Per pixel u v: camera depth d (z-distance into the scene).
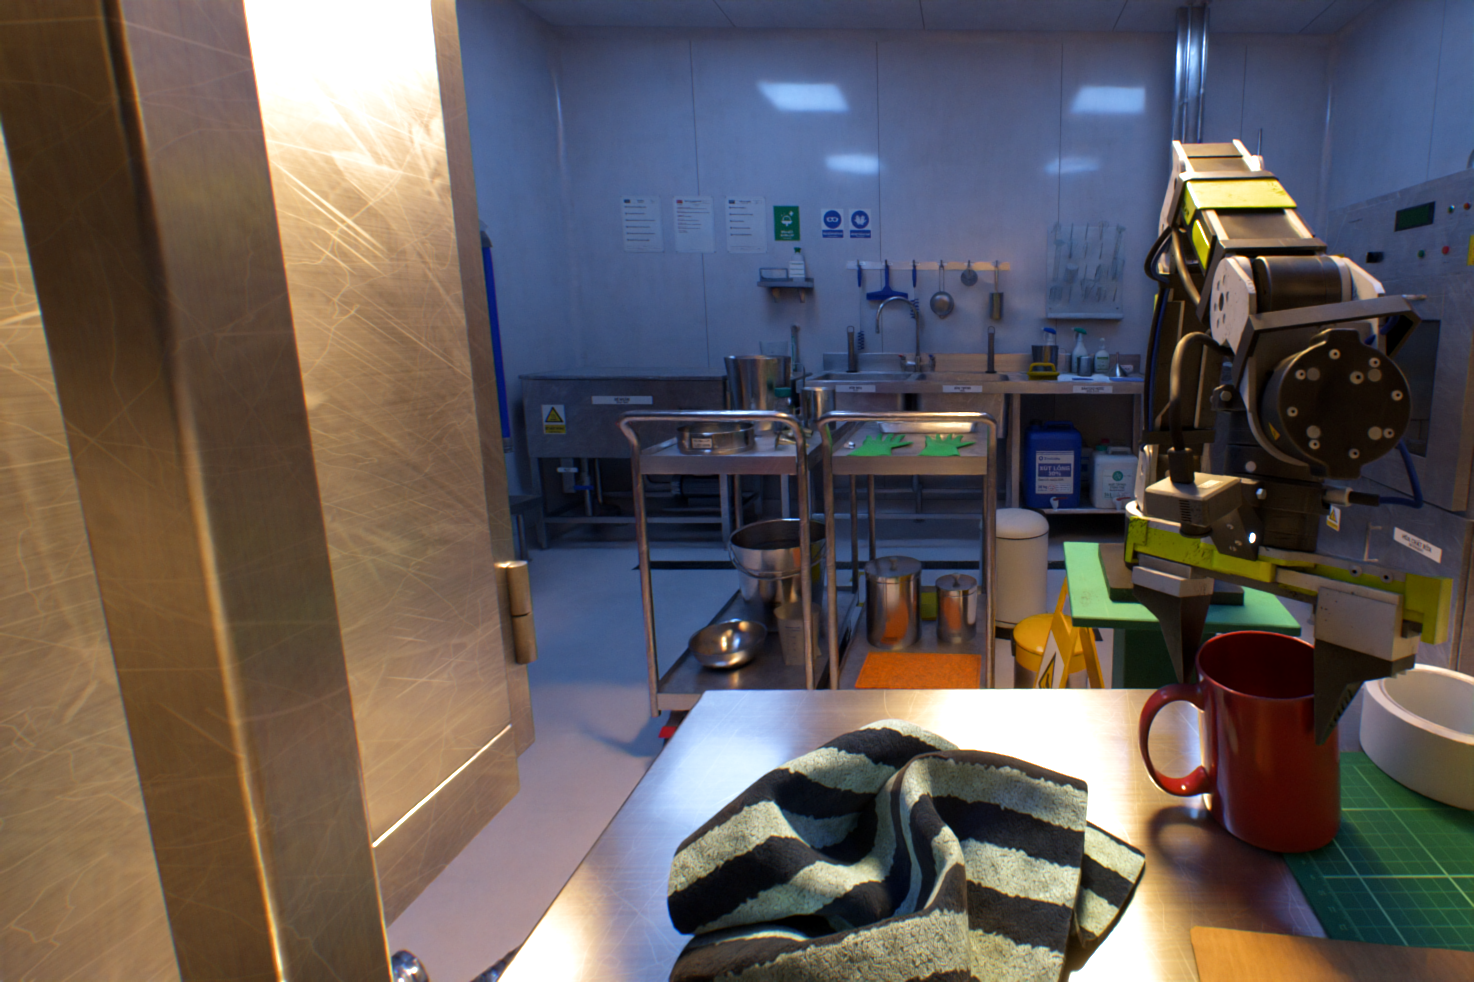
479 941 1.260
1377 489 2.084
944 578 2.077
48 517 0.207
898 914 0.331
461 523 0.374
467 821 0.379
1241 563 0.371
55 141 0.143
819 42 3.604
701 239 3.752
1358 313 0.327
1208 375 0.649
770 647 1.987
